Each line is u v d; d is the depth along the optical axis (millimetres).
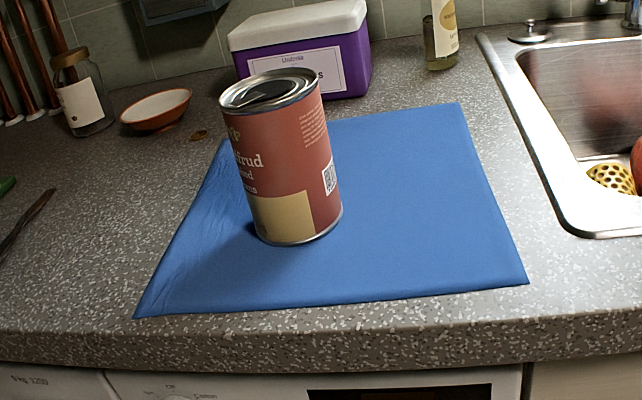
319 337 301
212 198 465
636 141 619
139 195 506
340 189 432
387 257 343
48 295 386
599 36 633
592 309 265
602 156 693
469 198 381
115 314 350
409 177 425
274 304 326
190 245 406
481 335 282
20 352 370
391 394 371
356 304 312
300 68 372
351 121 548
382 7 778
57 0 838
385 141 491
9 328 358
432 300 301
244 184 368
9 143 799
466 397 363
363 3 613
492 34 717
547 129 444
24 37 885
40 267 427
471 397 362
